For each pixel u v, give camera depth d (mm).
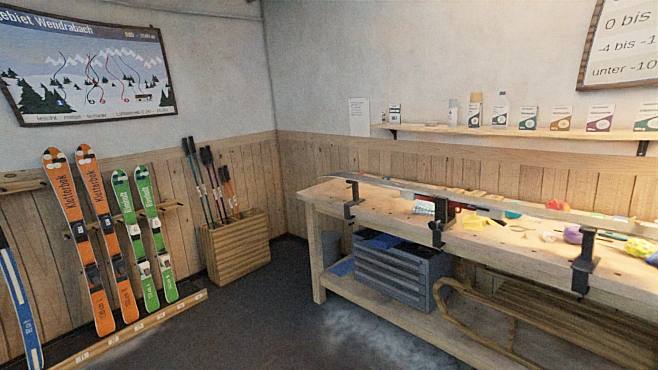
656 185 1690
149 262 2878
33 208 2360
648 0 1588
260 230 3229
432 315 2135
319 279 2650
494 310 2153
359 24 2547
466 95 2133
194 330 2535
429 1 2157
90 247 2446
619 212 1786
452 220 1771
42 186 2294
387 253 2235
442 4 2108
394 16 2340
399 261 2157
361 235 2435
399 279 2198
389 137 2598
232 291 2957
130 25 2560
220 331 2500
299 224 3684
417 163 2484
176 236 2999
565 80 1790
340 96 2840
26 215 2348
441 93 2238
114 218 2540
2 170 2260
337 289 2532
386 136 2615
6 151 2257
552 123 1789
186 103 2894
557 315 1737
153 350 2392
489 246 1571
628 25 1624
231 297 2877
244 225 3097
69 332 2602
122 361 2342
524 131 1840
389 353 2199
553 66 1809
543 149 1922
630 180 1732
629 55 1635
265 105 3431
